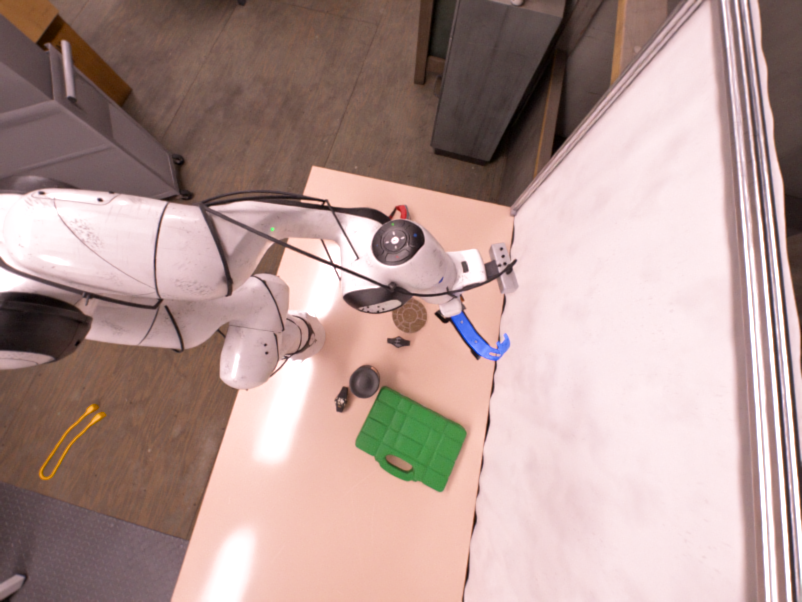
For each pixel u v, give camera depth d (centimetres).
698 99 38.2
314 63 208.5
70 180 140.1
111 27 210.7
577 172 67.0
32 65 103.5
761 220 26.4
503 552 61.8
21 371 154.3
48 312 24.7
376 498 81.7
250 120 195.6
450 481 83.3
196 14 215.9
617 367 42.5
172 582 134.9
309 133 194.7
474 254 44.8
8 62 94.8
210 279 28.4
